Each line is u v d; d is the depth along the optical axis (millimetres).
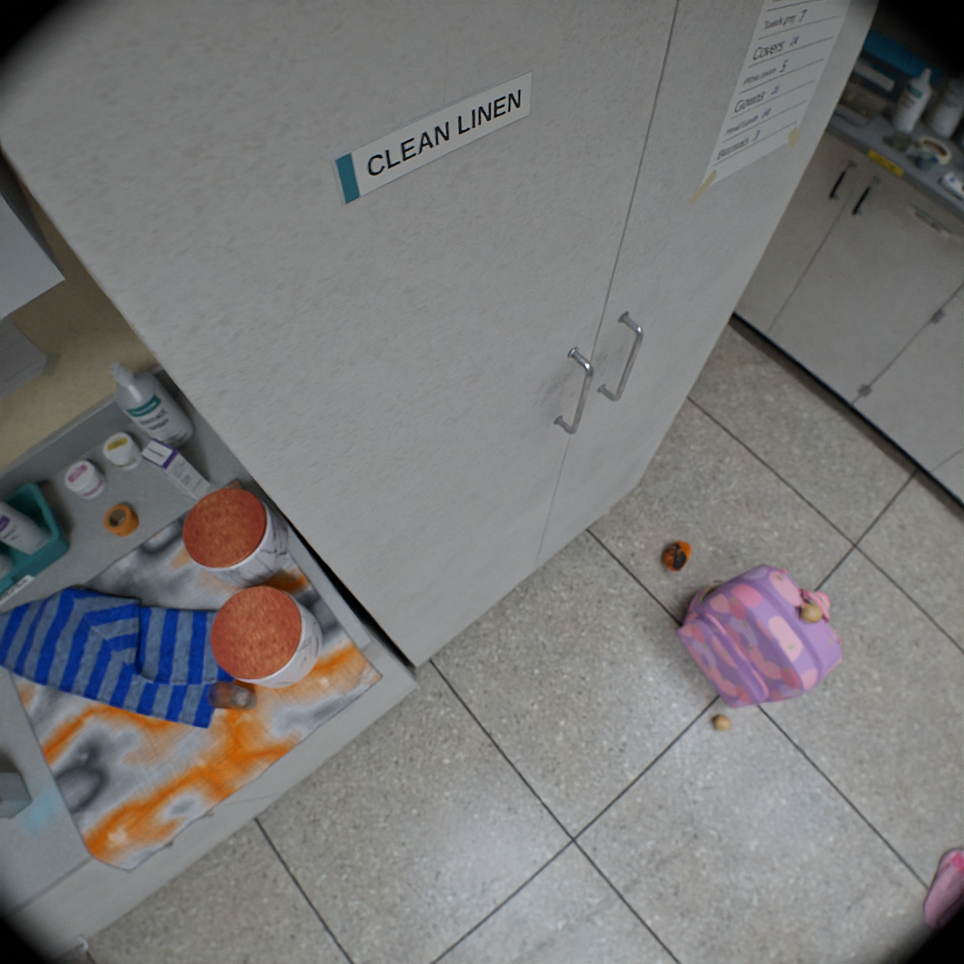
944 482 1775
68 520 901
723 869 1401
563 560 1792
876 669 1616
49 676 780
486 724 1584
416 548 851
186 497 916
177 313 307
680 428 1998
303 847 1447
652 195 555
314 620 797
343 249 354
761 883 1379
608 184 491
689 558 1788
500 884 1405
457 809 1489
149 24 194
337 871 1421
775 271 1860
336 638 811
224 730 754
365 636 813
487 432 713
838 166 1463
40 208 647
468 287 470
